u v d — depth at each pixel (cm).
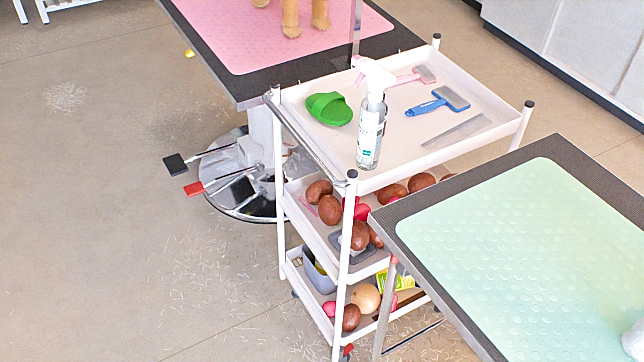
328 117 116.6
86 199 200.7
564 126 238.1
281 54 140.2
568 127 237.7
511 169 103.4
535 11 256.3
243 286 176.0
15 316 166.2
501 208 96.3
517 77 263.7
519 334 78.9
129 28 286.1
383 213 95.1
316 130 116.5
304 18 153.5
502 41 286.8
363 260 128.7
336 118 116.5
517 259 88.5
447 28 294.8
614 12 224.8
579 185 100.8
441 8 310.4
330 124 116.2
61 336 162.0
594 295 83.9
